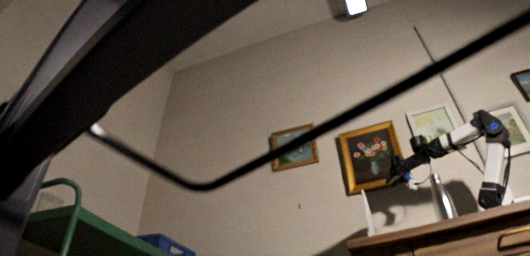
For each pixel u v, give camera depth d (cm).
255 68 244.6
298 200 165.0
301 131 188.6
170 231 183.9
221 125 221.2
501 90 153.7
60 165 151.8
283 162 181.5
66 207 96.9
